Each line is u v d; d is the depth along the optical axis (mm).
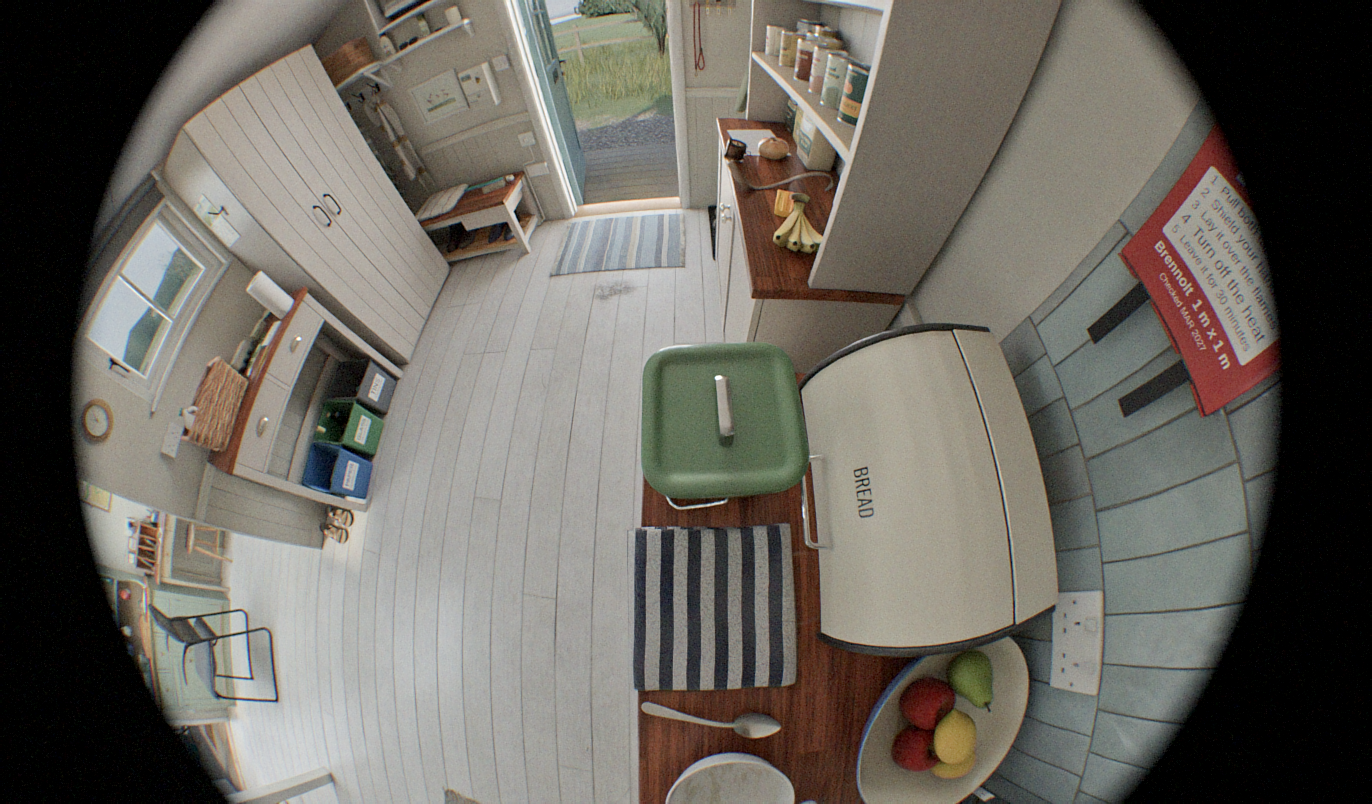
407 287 1635
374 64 824
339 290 1128
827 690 317
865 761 223
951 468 279
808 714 304
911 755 200
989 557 226
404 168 1479
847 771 249
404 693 898
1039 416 309
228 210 468
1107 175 132
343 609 1061
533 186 1925
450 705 903
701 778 264
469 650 1038
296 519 1070
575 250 2008
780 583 378
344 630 1005
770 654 342
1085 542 199
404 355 1657
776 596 373
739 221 744
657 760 286
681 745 297
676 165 2456
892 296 619
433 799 611
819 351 845
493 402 1563
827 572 366
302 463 1177
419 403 1593
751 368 376
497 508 1327
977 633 198
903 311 667
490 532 1280
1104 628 128
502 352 1696
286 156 616
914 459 306
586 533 1272
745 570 400
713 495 318
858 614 295
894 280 584
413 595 1136
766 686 326
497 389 1595
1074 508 229
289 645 879
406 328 1662
